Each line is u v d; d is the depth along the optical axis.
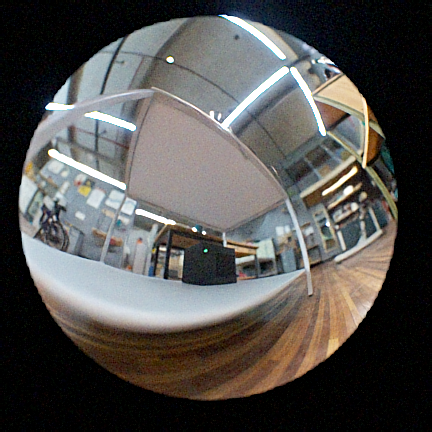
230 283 0.617
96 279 0.107
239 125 2.549
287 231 3.763
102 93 0.973
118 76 0.924
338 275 0.430
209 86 1.822
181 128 0.473
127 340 0.113
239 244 1.837
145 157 0.599
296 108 1.860
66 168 1.422
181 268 3.006
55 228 0.421
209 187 0.837
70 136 1.603
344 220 1.796
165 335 0.219
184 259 0.754
